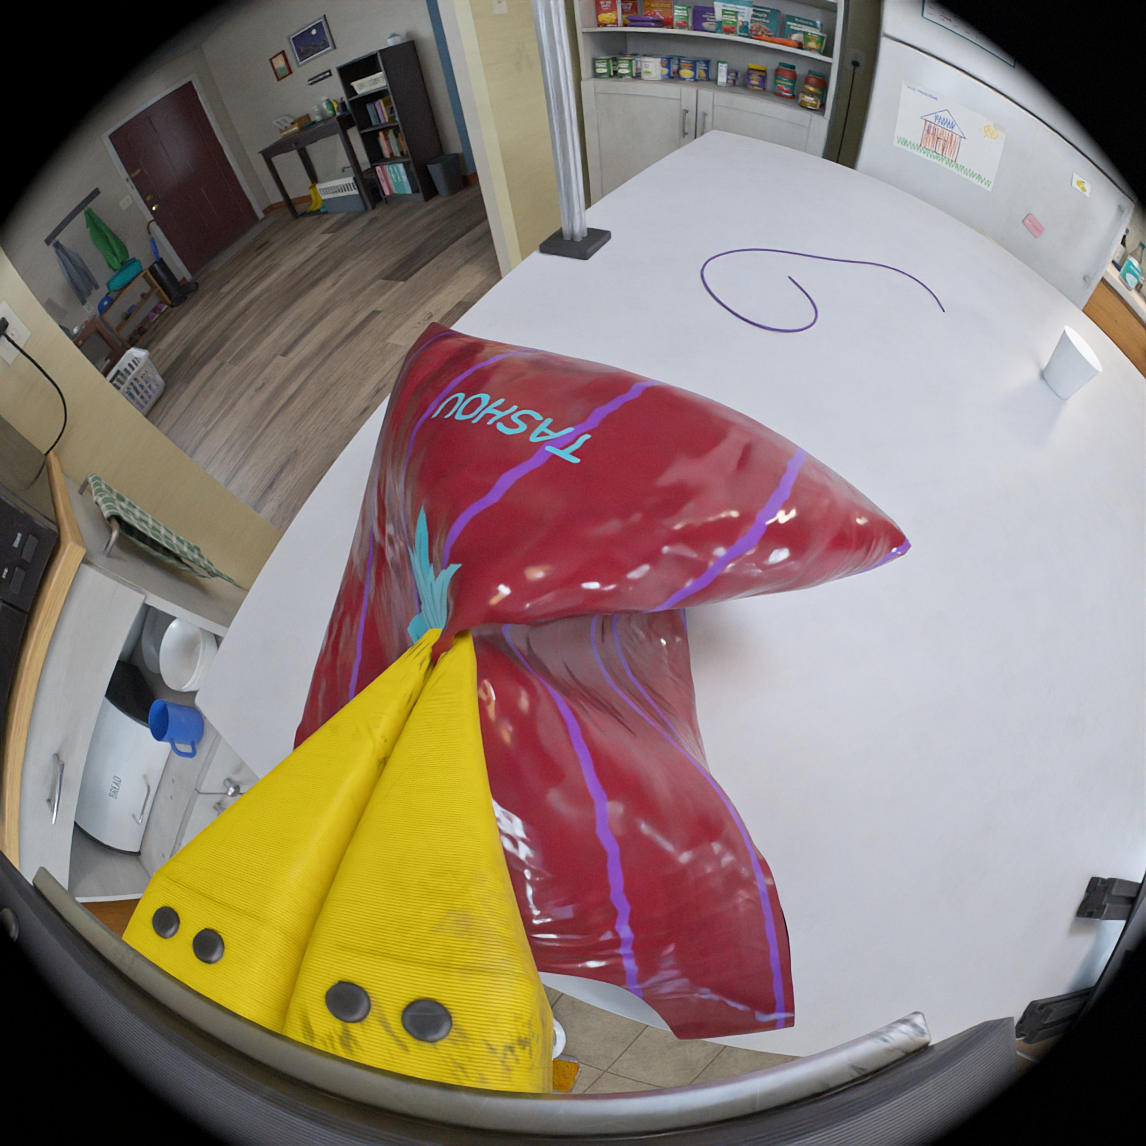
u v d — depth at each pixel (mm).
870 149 600
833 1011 156
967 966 143
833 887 194
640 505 112
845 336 345
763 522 122
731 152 562
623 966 127
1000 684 221
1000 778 197
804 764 225
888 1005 148
